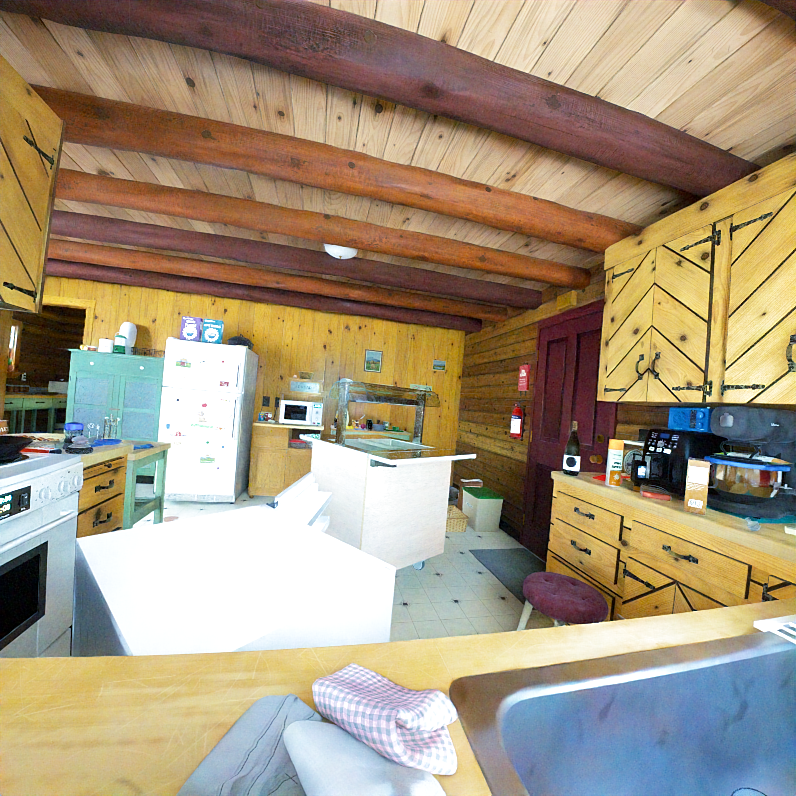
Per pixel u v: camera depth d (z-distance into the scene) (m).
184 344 3.311
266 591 0.654
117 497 1.516
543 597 1.403
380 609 0.767
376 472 1.977
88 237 2.381
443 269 2.875
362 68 1.008
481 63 1.046
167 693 0.321
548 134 1.185
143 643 0.485
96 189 1.839
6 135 1.028
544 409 2.976
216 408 3.386
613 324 1.860
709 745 0.421
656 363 1.593
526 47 1.033
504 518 3.441
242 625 0.550
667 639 0.469
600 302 2.424
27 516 0.986
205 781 0.222
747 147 1.302
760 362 1.189
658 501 1.345
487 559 2.724
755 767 0.438
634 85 1.115
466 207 1.721
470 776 0.271
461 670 0.390
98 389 3.460
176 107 1.373
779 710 0.454
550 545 1.884
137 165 1.772
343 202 2.005
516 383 3.452
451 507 3.700
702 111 1.175
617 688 0.389
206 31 0.919
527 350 3.299
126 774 0.245
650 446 1.637
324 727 0.280
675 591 1.187
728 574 1.032
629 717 0.392
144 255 2.937
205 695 0.325
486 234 2.233
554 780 0.366
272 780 0.231
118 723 0.285
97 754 0.256
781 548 0.909
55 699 0.298
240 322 4.142
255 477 3.766
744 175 1.322
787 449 1.255
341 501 2.108
